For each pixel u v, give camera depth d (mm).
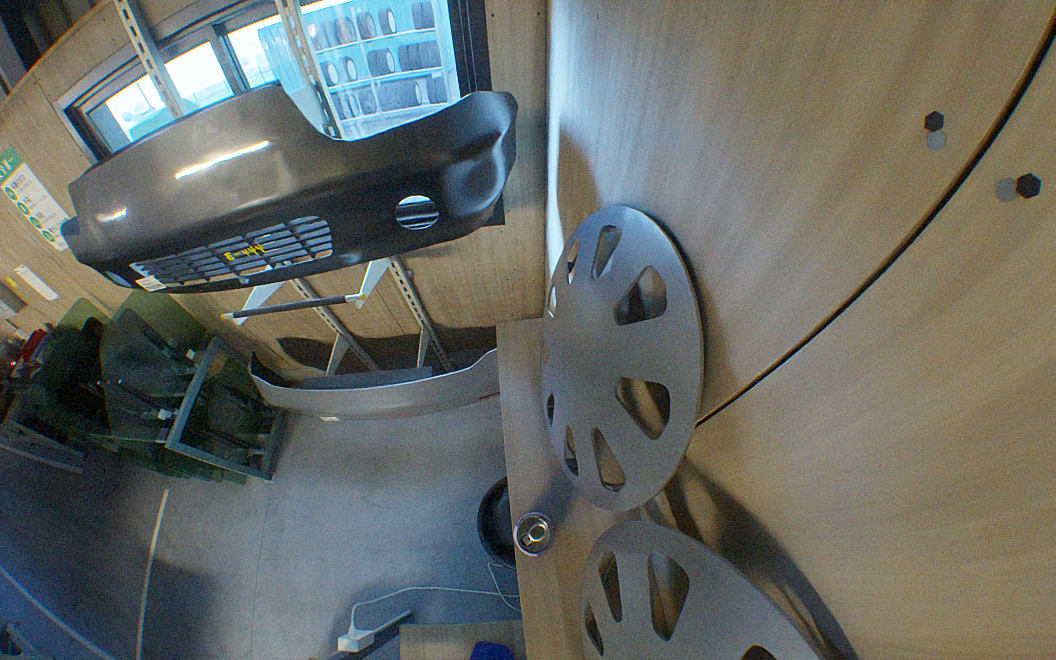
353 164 481
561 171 709
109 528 990
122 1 262
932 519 64
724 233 191
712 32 154
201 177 398
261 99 367
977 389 55
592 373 332
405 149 498
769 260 155
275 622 959
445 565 1239
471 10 580
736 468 195
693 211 223
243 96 352
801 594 122
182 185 393
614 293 302
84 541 857
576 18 407
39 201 471
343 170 481
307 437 1614
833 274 115
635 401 400
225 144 384
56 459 1130
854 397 107
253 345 1459
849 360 109
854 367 107
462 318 1540
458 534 1334
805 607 117
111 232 398
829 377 121
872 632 73
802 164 121
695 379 206
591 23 352
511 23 616
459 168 567
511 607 1124
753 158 152
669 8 188
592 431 323
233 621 907
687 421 208
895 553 76
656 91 240
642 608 201
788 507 143
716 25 149
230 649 810
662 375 233
